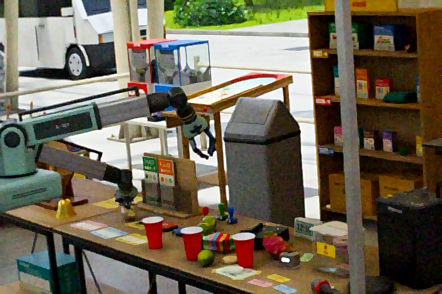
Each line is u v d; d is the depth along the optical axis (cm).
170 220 428.5
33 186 336.4
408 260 319.3
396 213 321.4
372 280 324.5
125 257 392.1
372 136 633.0
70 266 497.2
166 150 858.0
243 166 643.4
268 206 636.4
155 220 392.0
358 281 272.4
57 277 448.5
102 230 420.6
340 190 655.4
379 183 628.6
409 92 607.4
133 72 823.3
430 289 318.9
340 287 328.5
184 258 373.7
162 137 857.4
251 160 638.0
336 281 334.6
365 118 663.9
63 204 446.7
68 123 342.6
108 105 344.9
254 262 362.3
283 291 329.0
